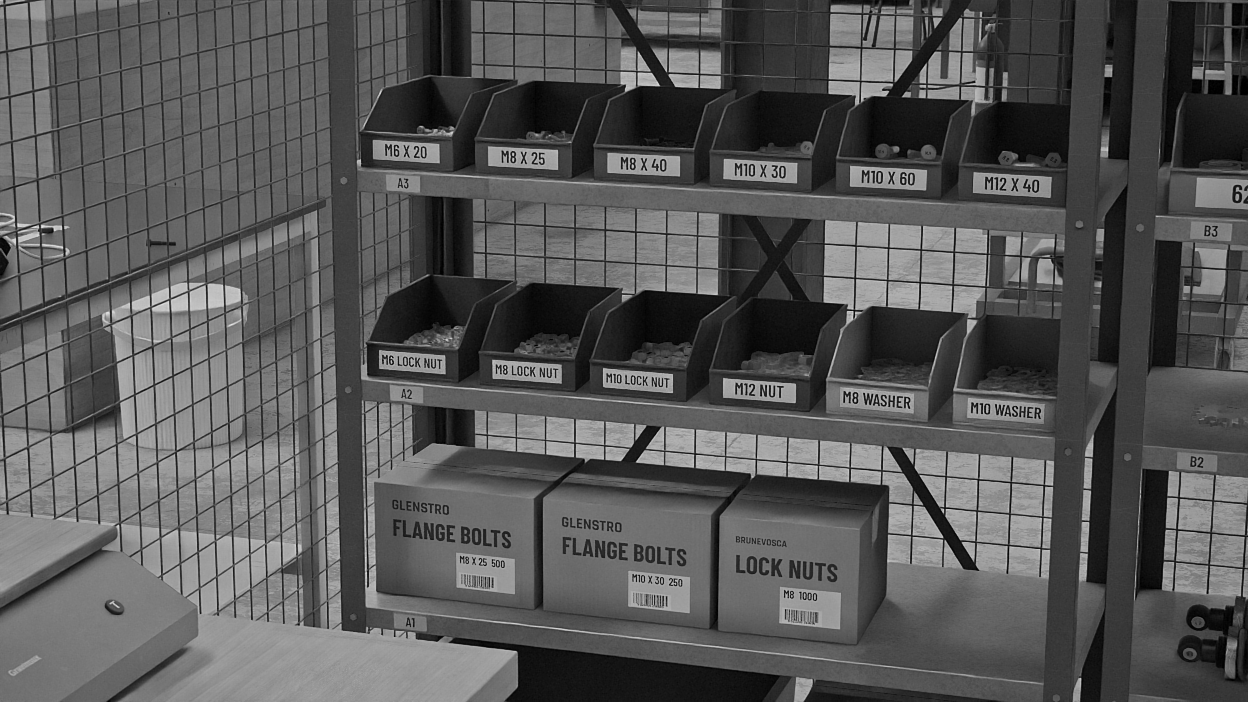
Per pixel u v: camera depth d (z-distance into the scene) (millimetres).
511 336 3560
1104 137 11441
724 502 3492
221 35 6987
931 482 5937
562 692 3925
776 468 6048
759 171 3253
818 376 3349
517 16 9312
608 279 8247
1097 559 3668
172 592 2238
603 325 3427
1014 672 3309
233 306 6186
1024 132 3375
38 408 6335
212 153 6989
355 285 3442
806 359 3439
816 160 3251
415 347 3458
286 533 5521
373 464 6065
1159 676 3298
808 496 3513
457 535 3553
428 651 2243
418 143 3391
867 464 6087
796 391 3307
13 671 2014
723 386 3335
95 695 2070
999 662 3346
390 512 3580
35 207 4408
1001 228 3151
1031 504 5765
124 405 6224
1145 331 3120
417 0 3790
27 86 6137
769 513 3434
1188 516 5679
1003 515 5679
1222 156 3323
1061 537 3214
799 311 3529
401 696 2135
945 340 3323
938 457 6151
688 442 6276
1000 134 3387
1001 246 7023
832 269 8428
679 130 3522
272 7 7289
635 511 3460
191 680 2169
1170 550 5432
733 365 3455
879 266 8483
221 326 6157
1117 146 3524
